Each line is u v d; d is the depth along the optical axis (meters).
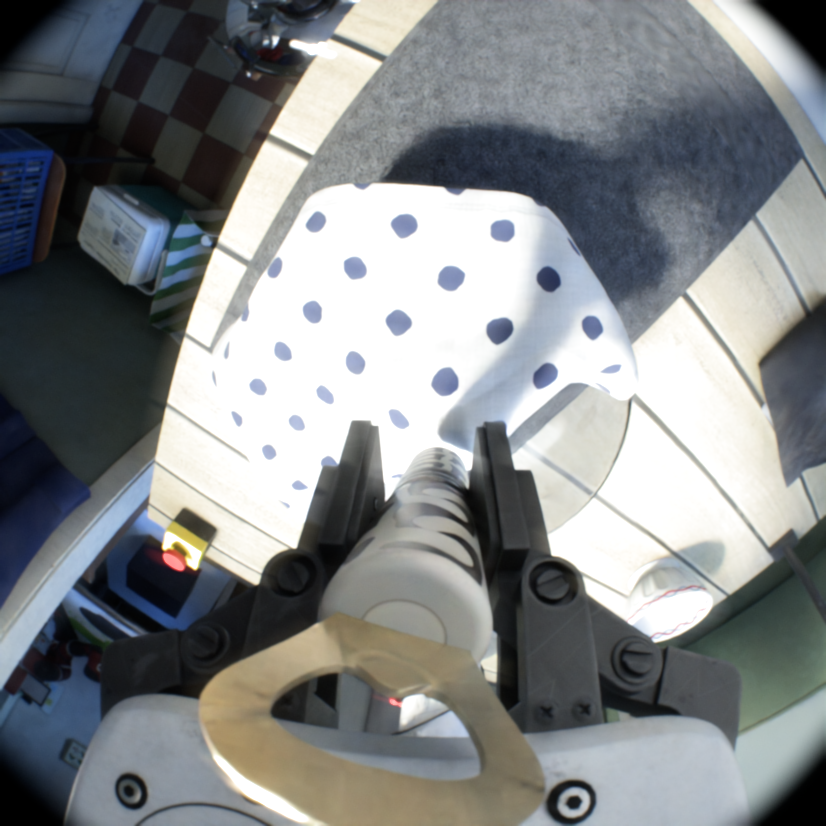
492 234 0.163
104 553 0.919
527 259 0.165
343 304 0.183
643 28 0.169
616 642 0.053
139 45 0.741
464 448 0.172
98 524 0.572
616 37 0.181
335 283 0.181
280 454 0.243
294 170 0.284
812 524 0.403
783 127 0.173
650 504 0.416
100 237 0.849
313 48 0.482
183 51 0.779
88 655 1.327
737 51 0.151
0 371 0.562
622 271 0.288
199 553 0.499
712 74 0.173
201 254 1.071
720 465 0.374
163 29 0.716
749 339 0.295
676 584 0.396
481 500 0.081
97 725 1.952
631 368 0.183
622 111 0.217
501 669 0.065
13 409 0.497
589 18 0.176
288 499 0.262
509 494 0.073
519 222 0.162
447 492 0.082
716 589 0.498
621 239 0.275
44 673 0.988
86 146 0.952
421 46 0.214
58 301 0.811
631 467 0.392
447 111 0.243
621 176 0.247
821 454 0.323
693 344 0.311
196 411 0.430
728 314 0.288
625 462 0.390
